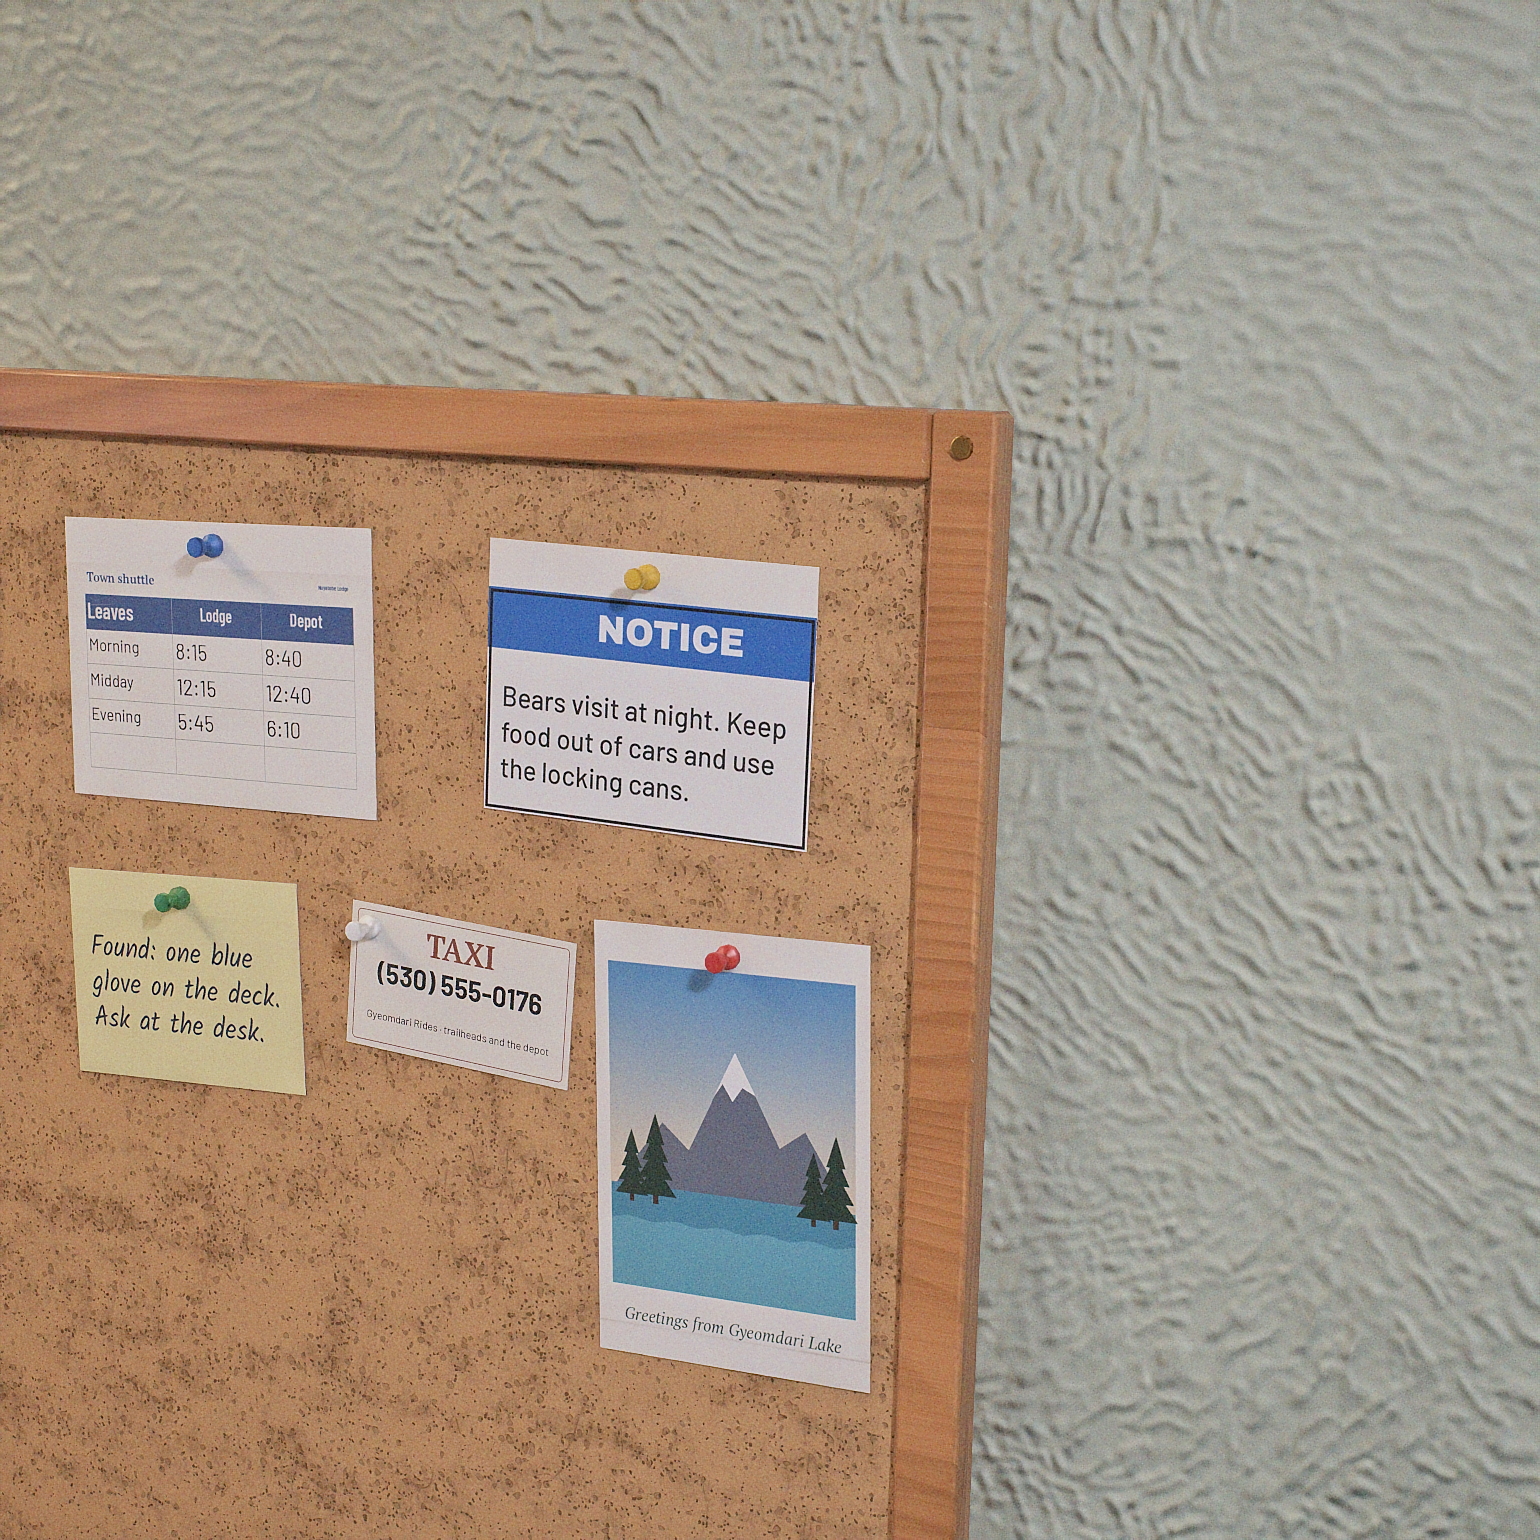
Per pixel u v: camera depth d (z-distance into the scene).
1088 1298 0.882
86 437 0.991
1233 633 0.832
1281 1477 0.862
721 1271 0.924
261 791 0.979
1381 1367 0.843
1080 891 0.865
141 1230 1.030
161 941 1.007
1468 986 0.816
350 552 0.949
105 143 0.986
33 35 0.993
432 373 0.941
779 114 0.872
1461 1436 0.835
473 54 0.917
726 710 0.895
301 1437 1.011
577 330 0.914
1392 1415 0.844
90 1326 1.048
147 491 0.983
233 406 0.956
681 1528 0.946
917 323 0.861
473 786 0.941
